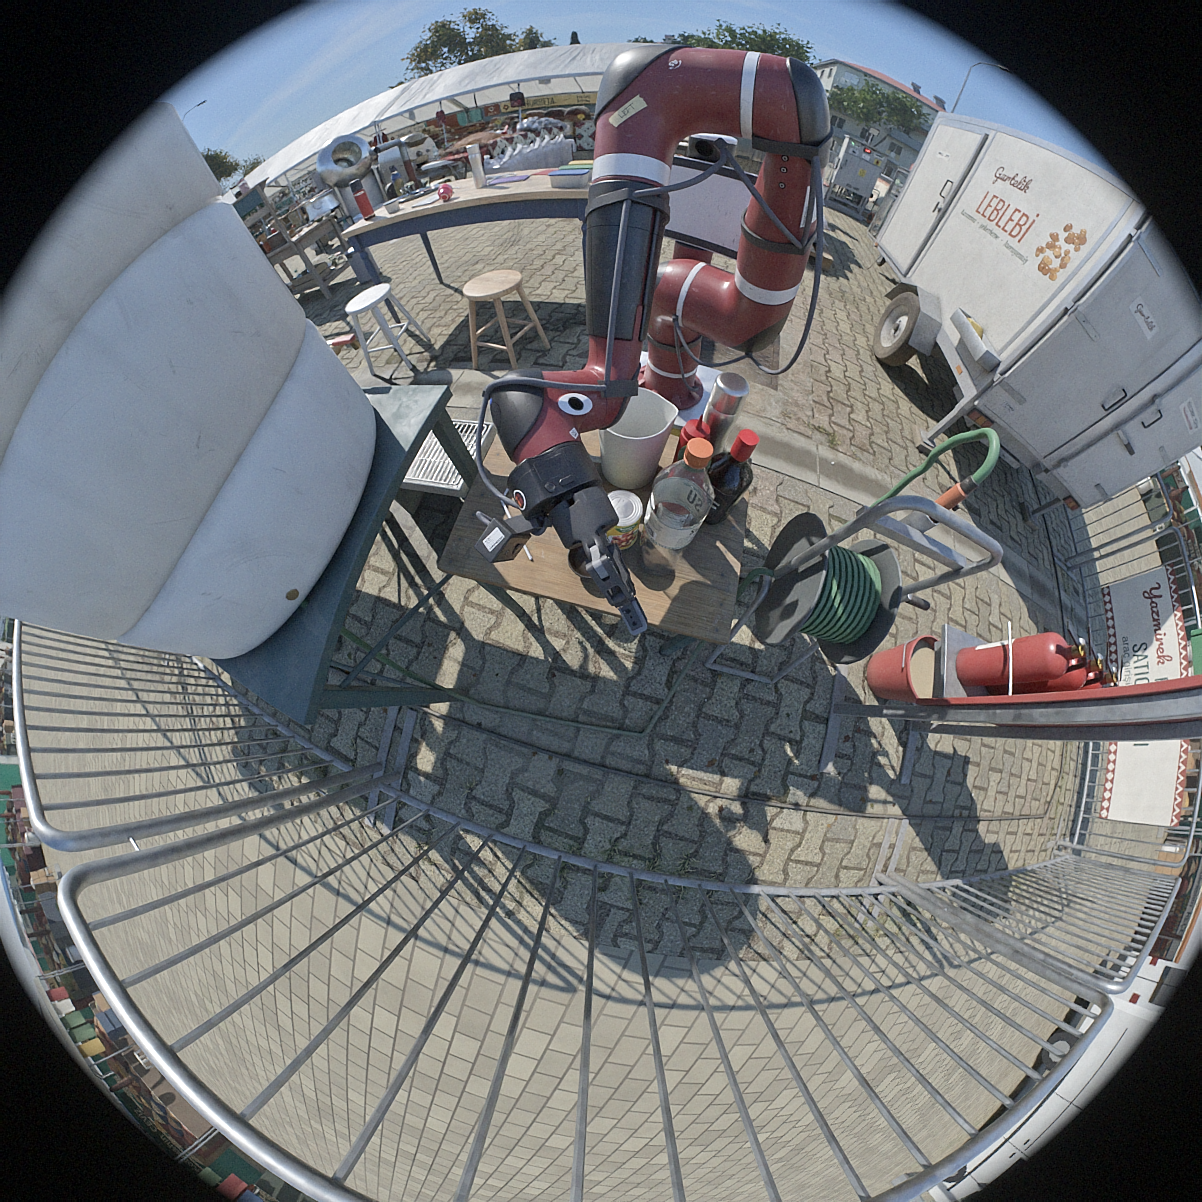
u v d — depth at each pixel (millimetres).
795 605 642
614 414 394
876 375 1510
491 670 1142
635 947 917
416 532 1264
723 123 106
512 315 1594
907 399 1470
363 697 581
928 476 1332
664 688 1122
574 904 961
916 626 1155
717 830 1014
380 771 1053
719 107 88
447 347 1537
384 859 987
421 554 1239
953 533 1262
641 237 223
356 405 430
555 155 2119
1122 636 674
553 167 2240
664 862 994
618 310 290
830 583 600
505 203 875
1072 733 376
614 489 677
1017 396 707
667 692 1119
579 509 334
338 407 378
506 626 1174
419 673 1141
